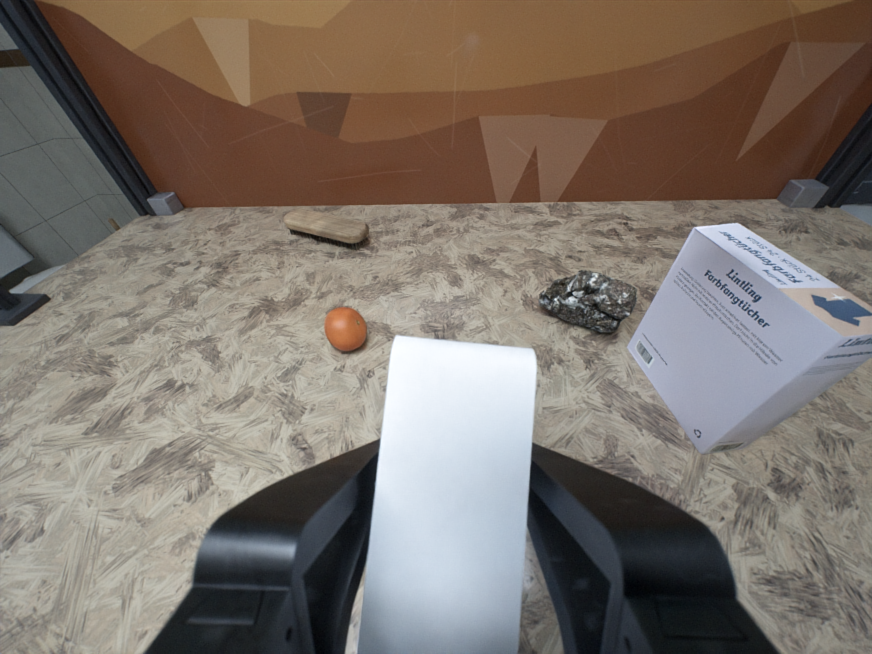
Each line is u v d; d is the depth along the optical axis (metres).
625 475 0.274
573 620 0.080
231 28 0.497
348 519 0.104
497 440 0.094
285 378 0.367
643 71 0.490
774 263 0.228
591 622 0.080
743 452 0.282
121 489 0.289
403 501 0.093
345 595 0.086
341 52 0.506
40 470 0.306
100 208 1.637
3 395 0.372
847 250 0.478
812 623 0.206
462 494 0.093
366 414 0.329
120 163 0.623
